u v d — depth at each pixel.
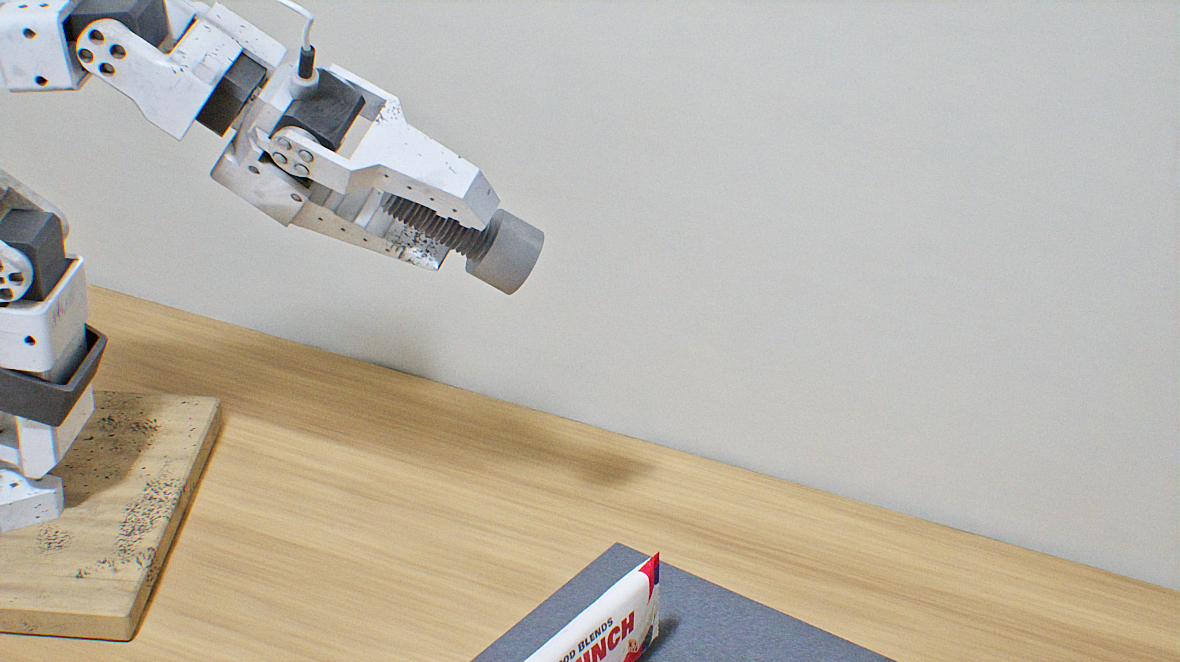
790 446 1.175
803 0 1.062
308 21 0.957
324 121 0.989
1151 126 1.014
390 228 1.033
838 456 1.165
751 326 1.153
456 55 1.160
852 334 1.130
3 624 1.071
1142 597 1.100
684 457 1.193
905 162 1.075
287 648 1.067
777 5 1.069
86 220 1.322
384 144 0.993
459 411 1.227
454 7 1.147
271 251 1.271
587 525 1.145
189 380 1.250
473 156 1.182
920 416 1.133
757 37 1.080
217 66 0.985
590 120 1.142
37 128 1.307
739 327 1.157
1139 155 1.023
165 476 1.150
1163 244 1.037
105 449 1.168
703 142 1.119
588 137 1.147
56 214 1.084
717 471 1.183
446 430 1.212
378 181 0.997
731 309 1.154
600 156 1.148
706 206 1.134
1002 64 1.032
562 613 1.082
